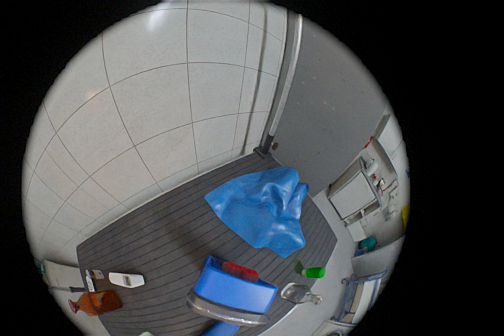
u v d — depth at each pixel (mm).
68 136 82
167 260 250
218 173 405
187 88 220
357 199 738
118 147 232
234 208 319
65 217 165
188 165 474
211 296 61
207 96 270
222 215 322
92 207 277
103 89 88
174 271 235
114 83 97
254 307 54
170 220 311
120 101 145
